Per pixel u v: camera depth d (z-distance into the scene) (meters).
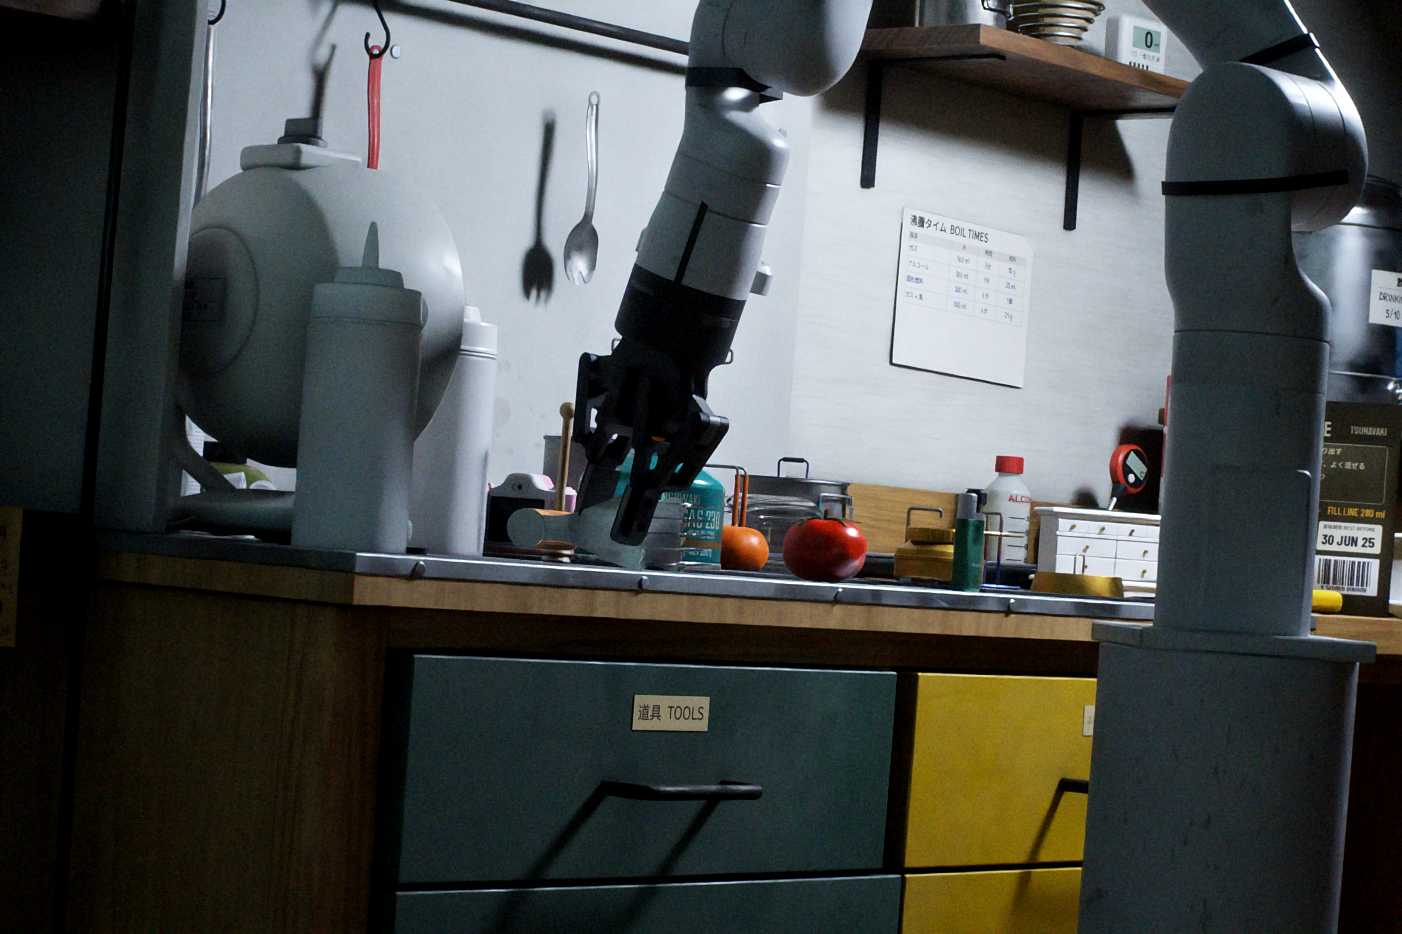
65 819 2.045
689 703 2.134
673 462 2.105
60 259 2.132
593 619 2.098
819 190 3.123
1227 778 1.869
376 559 1.919
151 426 2.056
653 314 2.105
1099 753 1.927
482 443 2.280
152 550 2.030
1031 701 2.405
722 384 3.015
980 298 3.305
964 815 2.352
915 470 3.244
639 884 2.109
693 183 2.096
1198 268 1.927
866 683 2.265
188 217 2.062
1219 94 1.920
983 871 2.374
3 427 2.160
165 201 2.063
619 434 2.163
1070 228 3.410
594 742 2.071
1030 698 2.404
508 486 2.619
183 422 2.231
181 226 2.058
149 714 2.048
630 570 2.123
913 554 2.603
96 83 2.120
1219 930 1.866
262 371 2.091
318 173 2.129
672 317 2.102
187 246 2.062
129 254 2.083
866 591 2.247
